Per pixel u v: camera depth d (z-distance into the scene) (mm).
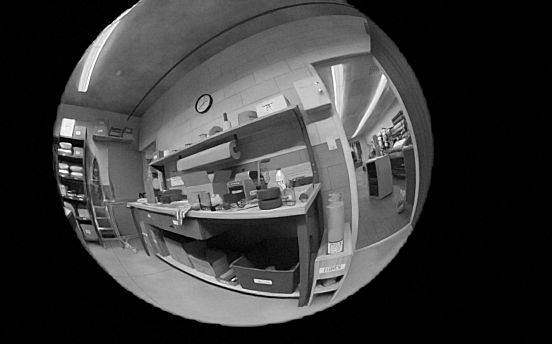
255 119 1163
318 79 1072
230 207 750
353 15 691
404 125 3178
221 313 363
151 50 1438
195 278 963
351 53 948
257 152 1453
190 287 760
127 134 2594
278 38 1423
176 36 1360
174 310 243
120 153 2458
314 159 1114
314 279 389
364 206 1956
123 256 1038
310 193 684
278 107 1098
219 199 830
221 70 1831
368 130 9618
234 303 535
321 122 1163
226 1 912
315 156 1172
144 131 2930
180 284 785
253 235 1374
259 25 1433
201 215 717
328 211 499
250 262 859
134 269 803
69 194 795
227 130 1291
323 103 1050
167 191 1554
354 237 838
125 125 2797
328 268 377
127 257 1063
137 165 2771
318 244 1022
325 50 1121
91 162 1823
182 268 975
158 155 1949
